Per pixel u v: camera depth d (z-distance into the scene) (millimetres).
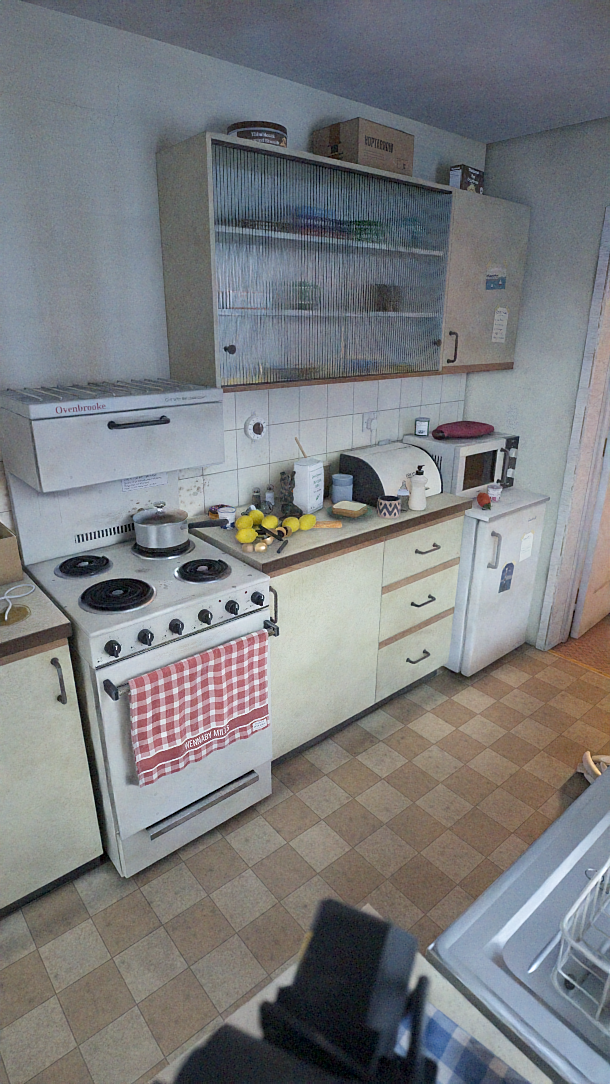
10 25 1449
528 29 1593
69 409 1451
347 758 2293
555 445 2755
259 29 1616
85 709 1618
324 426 2510
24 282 1641
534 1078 567
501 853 1876
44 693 1489
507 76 1915
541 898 760
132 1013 1425
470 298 2439
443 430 2629
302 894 1741
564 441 2717
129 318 1860
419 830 1965
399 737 2410
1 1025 1391
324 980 266
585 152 2361
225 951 1577
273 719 2078
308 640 2081
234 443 2241
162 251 1858
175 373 1967
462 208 2260
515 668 2890
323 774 2211
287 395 2338
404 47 1720
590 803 907
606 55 1737
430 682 2778
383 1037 257
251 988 1486
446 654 2726
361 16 1541
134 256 1815
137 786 1642
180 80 1751
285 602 1955
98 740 1585
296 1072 212
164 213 1799
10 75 1480
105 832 1784
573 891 771
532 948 699
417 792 2126
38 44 1498
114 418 1531
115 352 1862
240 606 1711
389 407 2736
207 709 1651
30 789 1538
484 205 2336
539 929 721
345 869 1823
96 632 1431
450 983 675
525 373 2790
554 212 2513
